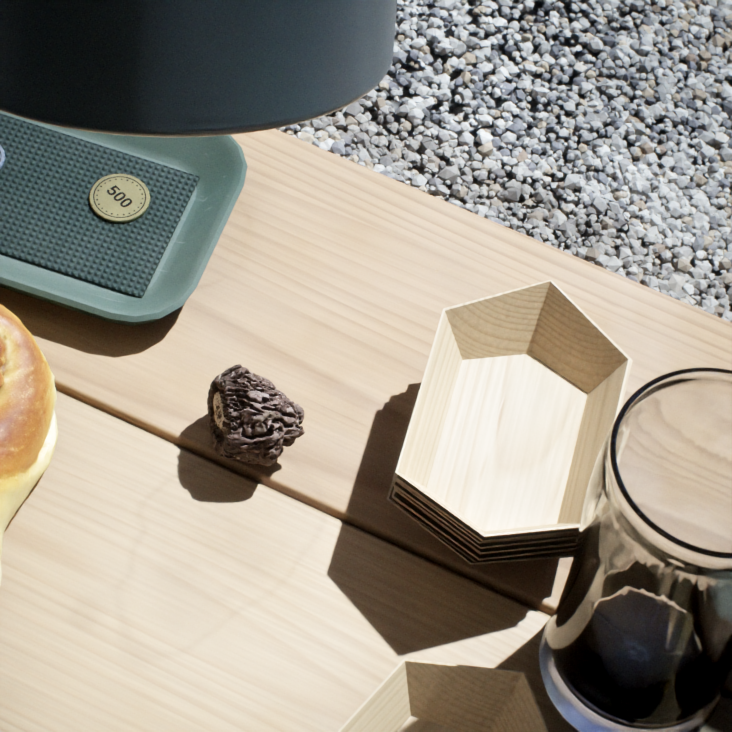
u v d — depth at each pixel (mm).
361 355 924
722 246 2083
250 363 917
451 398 884
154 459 887
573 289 954
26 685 827
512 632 857
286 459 893
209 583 858
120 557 861
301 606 856
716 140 2152
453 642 853
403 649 849
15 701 823
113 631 842
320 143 2110
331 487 887
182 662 838
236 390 867
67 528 866
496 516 855
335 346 926
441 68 2171
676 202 2103
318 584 862
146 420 898
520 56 2213
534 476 867
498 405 885
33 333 916
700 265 2064
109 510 872
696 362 938
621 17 2256
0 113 974
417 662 823
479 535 845
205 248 927
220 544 868
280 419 871
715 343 944
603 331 883
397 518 882
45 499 872
